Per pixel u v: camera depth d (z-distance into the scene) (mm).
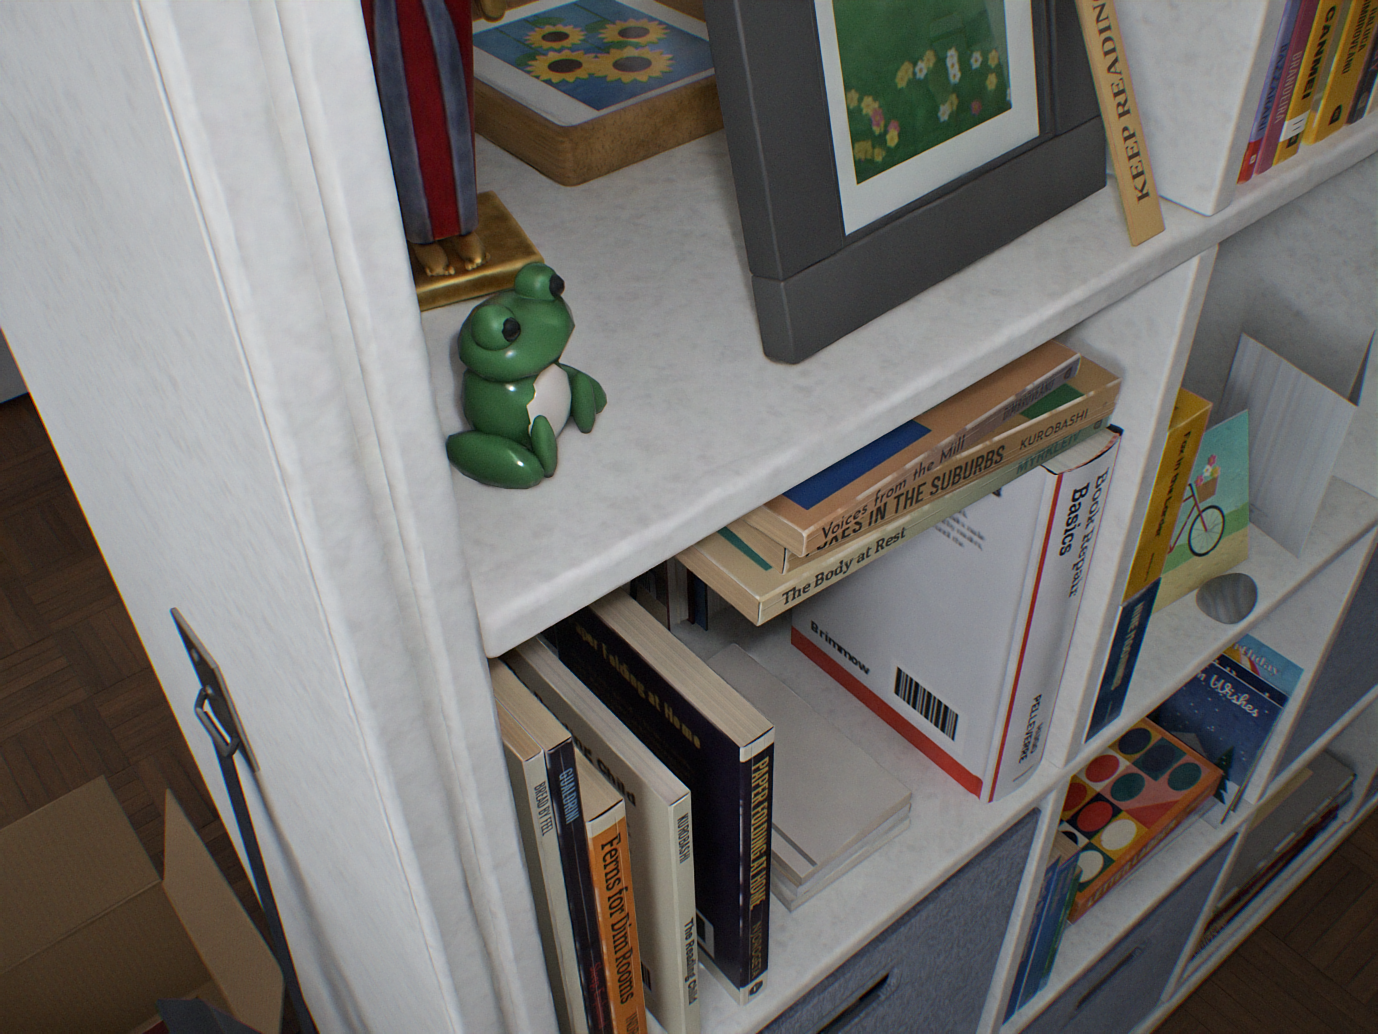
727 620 839
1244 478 839
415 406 297
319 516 296
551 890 469
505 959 453
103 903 1302
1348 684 1147
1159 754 1070
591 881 484
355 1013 739
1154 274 500
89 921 1296
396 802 368
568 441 417
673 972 583
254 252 252
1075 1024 1140
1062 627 652
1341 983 1424
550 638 821
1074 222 510
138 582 631
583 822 460
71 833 1270
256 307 259
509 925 440
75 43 267
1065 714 717
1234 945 1431
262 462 300
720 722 517
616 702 591
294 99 245
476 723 372
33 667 1829
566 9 660
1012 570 618
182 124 233
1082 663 687
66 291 415
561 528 386
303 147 252
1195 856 1102
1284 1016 1399
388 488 311
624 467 406
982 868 751
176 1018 656
